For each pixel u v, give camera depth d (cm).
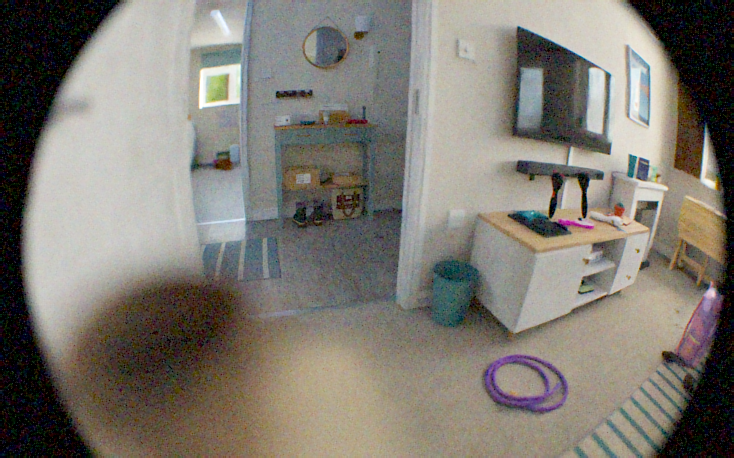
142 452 5.6
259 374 8.5
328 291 173.6
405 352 132.3
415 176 134.7
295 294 169.1
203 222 260.8
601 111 145.3
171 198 83.3
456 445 88.6
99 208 38.2
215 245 218.5
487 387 111.1
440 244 153.2
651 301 160.2
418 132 126.9
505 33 117.4
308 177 246.2
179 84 82.2
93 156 34.7
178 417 6.4
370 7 219.3
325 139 236.3
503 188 152.1
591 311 156.1
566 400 100.5
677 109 184.0
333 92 245.2
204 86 484.1
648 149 190.4
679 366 98.7
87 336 9.9
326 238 237.7
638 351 118.5
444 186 141.1
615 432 78.7
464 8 107.4
